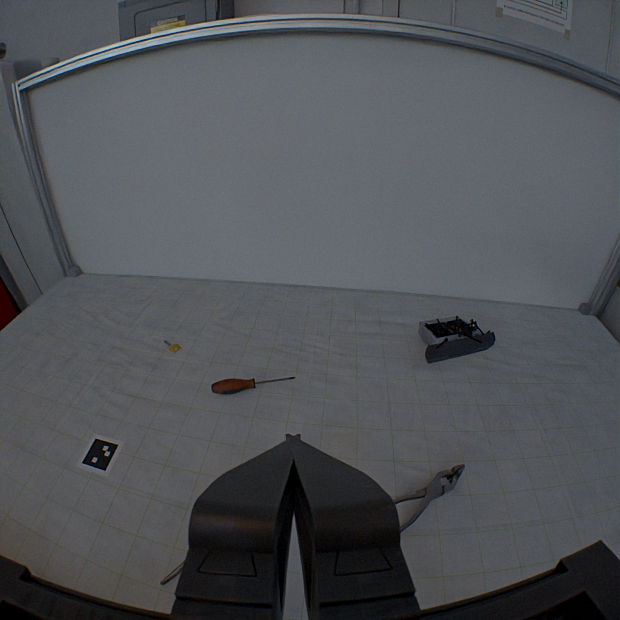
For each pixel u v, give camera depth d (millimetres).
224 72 527
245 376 548
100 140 624
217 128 600
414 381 539
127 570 266
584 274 671
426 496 344
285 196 678
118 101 567
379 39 462
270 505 62
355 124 569
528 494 341
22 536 263
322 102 550
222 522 56
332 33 466
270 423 467
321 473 82
